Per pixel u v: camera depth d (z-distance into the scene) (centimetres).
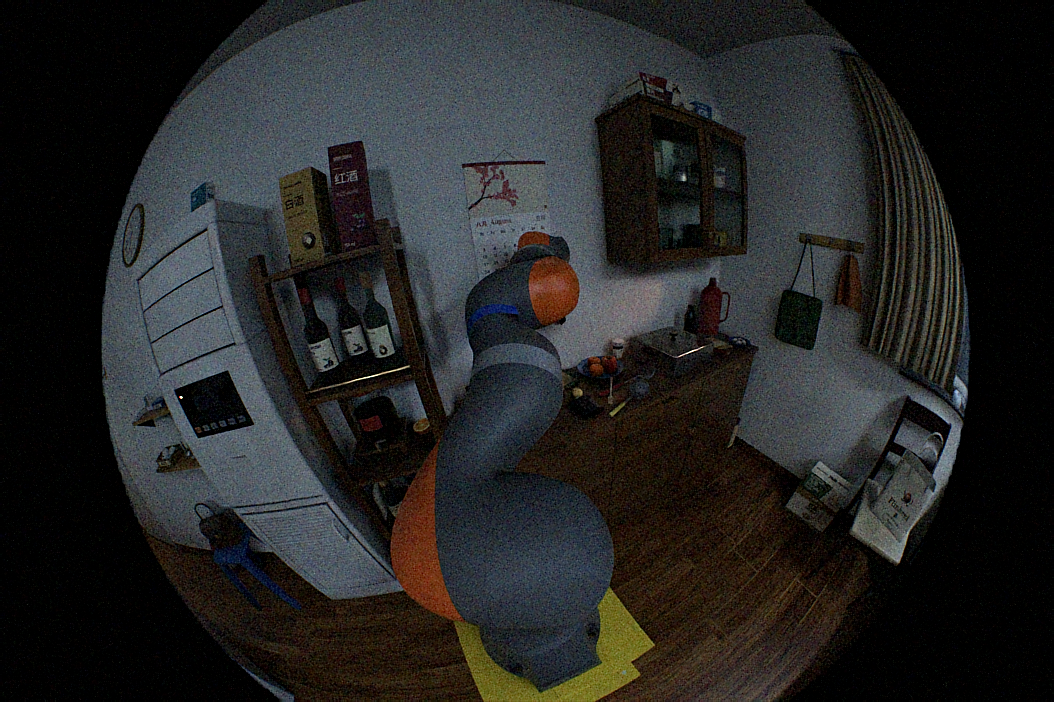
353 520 80.2
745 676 38.0
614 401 99.4
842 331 86.9
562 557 18.7
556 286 46.2
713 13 54.0
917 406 43.8
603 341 132.6
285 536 68.0
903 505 31.5
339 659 56.1
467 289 100.1
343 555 80.1
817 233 88.3
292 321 77.9
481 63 71.3
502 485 24.3
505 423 29.7
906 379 52.8
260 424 55.7
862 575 43.0
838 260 81.6
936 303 29.5
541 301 46.4
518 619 16.8
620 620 37.3
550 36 73.7
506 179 91.0
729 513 119.1
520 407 31.1
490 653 31.7
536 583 17.3
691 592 86.6
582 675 27.9
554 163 95.5
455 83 71.7
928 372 36.3
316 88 53.2
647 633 74.5
